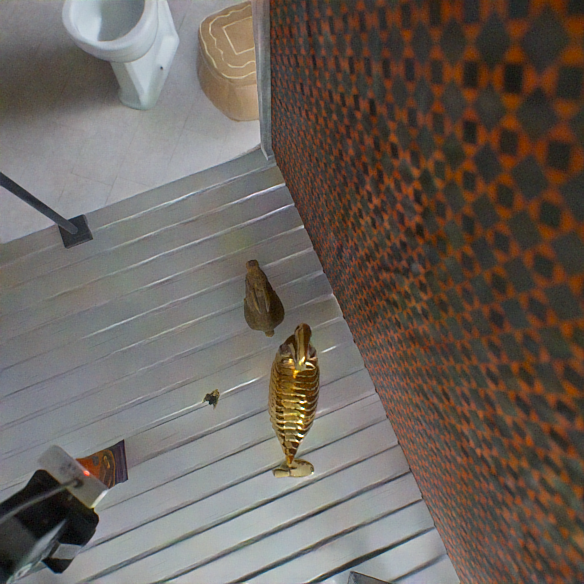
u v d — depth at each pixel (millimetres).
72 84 1923
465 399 422
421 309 443
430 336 448
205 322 832
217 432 789
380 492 769
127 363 815
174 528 755
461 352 391
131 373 812
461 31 237
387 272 500
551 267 239
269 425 792
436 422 535
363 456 793
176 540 762
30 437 786
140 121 1886
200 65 1711
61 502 472
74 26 1499
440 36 255
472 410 416
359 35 350
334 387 807
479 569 598
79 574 739
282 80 622
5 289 849
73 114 1892
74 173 1833
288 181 859
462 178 288
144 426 802
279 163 878
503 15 206
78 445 784
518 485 381
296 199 850
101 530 754
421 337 474
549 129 205
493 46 219
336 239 668
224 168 900
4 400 811
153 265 855
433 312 417
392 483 772
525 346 291
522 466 361
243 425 792
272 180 895
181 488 769
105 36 1683
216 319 833
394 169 381
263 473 775
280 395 694
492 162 253
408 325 500
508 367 322
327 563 744
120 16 1698
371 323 656
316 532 755
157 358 817
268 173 898
